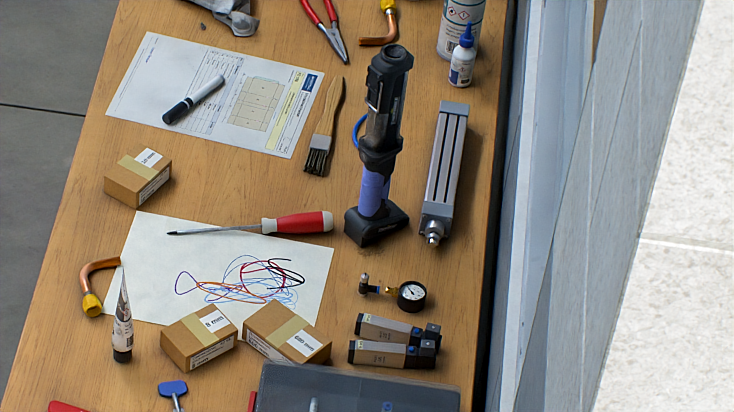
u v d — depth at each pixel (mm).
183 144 3244
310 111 3314
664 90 1506
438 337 2954
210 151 3237
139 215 3130
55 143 4478
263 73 3369
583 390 1751
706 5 1387
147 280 3040
